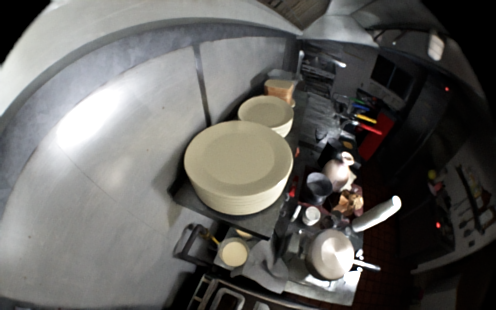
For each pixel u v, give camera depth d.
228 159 0.310
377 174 2.044
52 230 0.094
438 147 0.729
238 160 0.308
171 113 0.249
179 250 0.481
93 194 0.155
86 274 0.152
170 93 0.222
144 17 0.055
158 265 0.376
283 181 0.266
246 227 0.316
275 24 0.307
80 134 0.110
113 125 0.152
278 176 0.273
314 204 0.746
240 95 0.499
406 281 1.075
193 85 0.265
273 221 0.321
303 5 0.269
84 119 0.107
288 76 1.466
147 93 0.179
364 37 0.662
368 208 1.726
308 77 2.001
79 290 0.132
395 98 1.552
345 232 0.658
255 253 0.621
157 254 0.360
